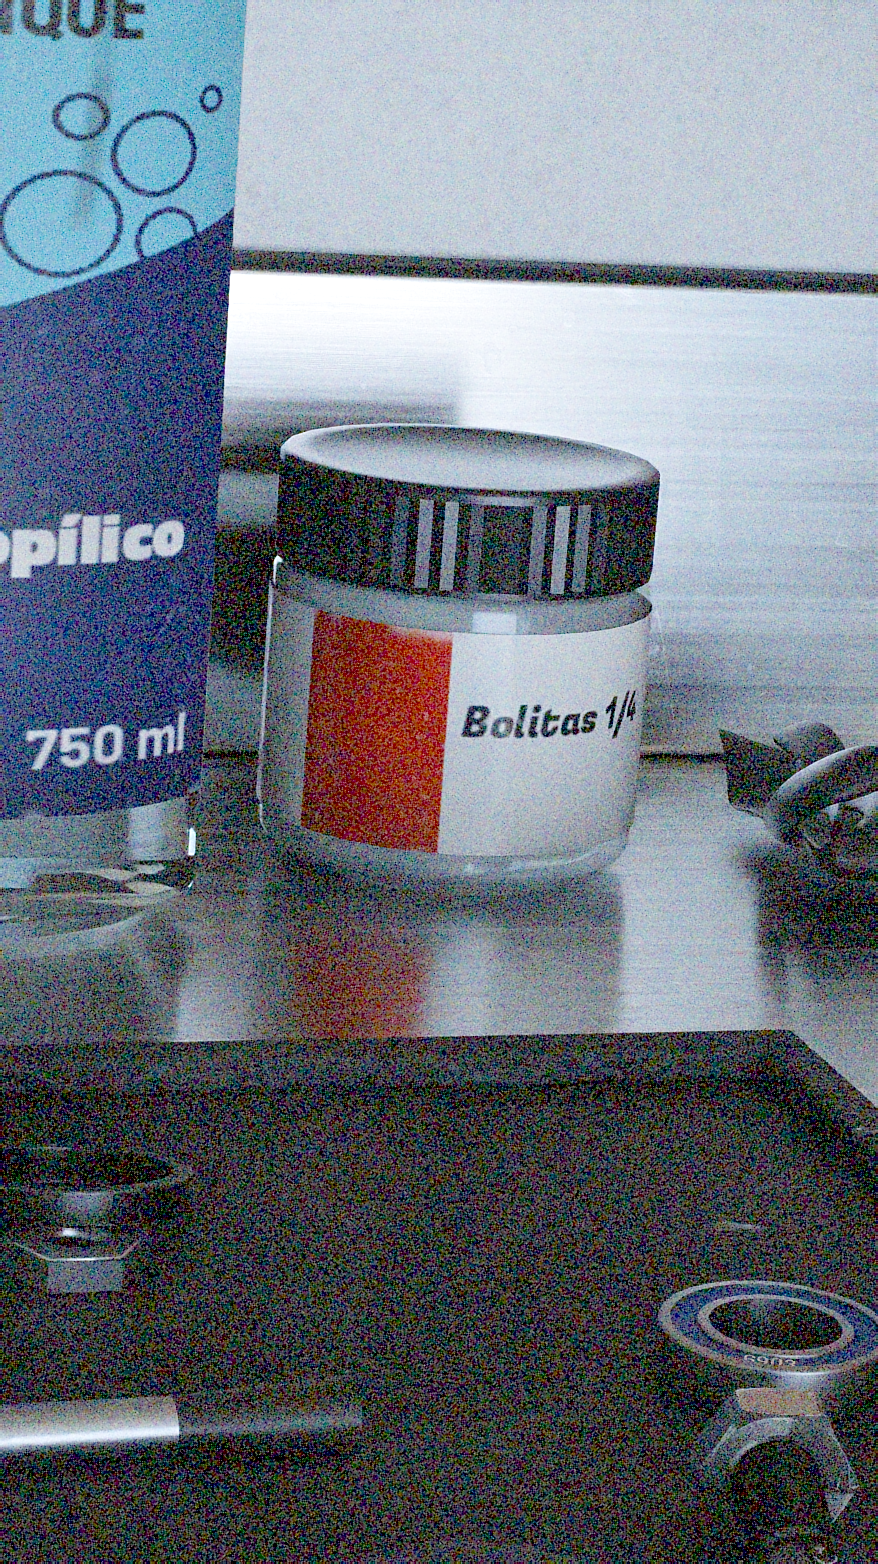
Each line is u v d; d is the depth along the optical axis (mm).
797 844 736
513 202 783
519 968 677
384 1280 527
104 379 637
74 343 633
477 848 711
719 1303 508
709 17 783
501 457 733
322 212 773
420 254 781
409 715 706
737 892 733
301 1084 598
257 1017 641
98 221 629
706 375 809
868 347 817
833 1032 655
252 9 760
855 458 822
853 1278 540
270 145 767
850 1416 493
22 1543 443
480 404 798
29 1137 570
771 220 798
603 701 716
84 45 621
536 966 679
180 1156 567
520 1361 504
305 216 773
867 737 839
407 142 774
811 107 794
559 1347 509
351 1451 470
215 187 645
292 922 694
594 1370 502
